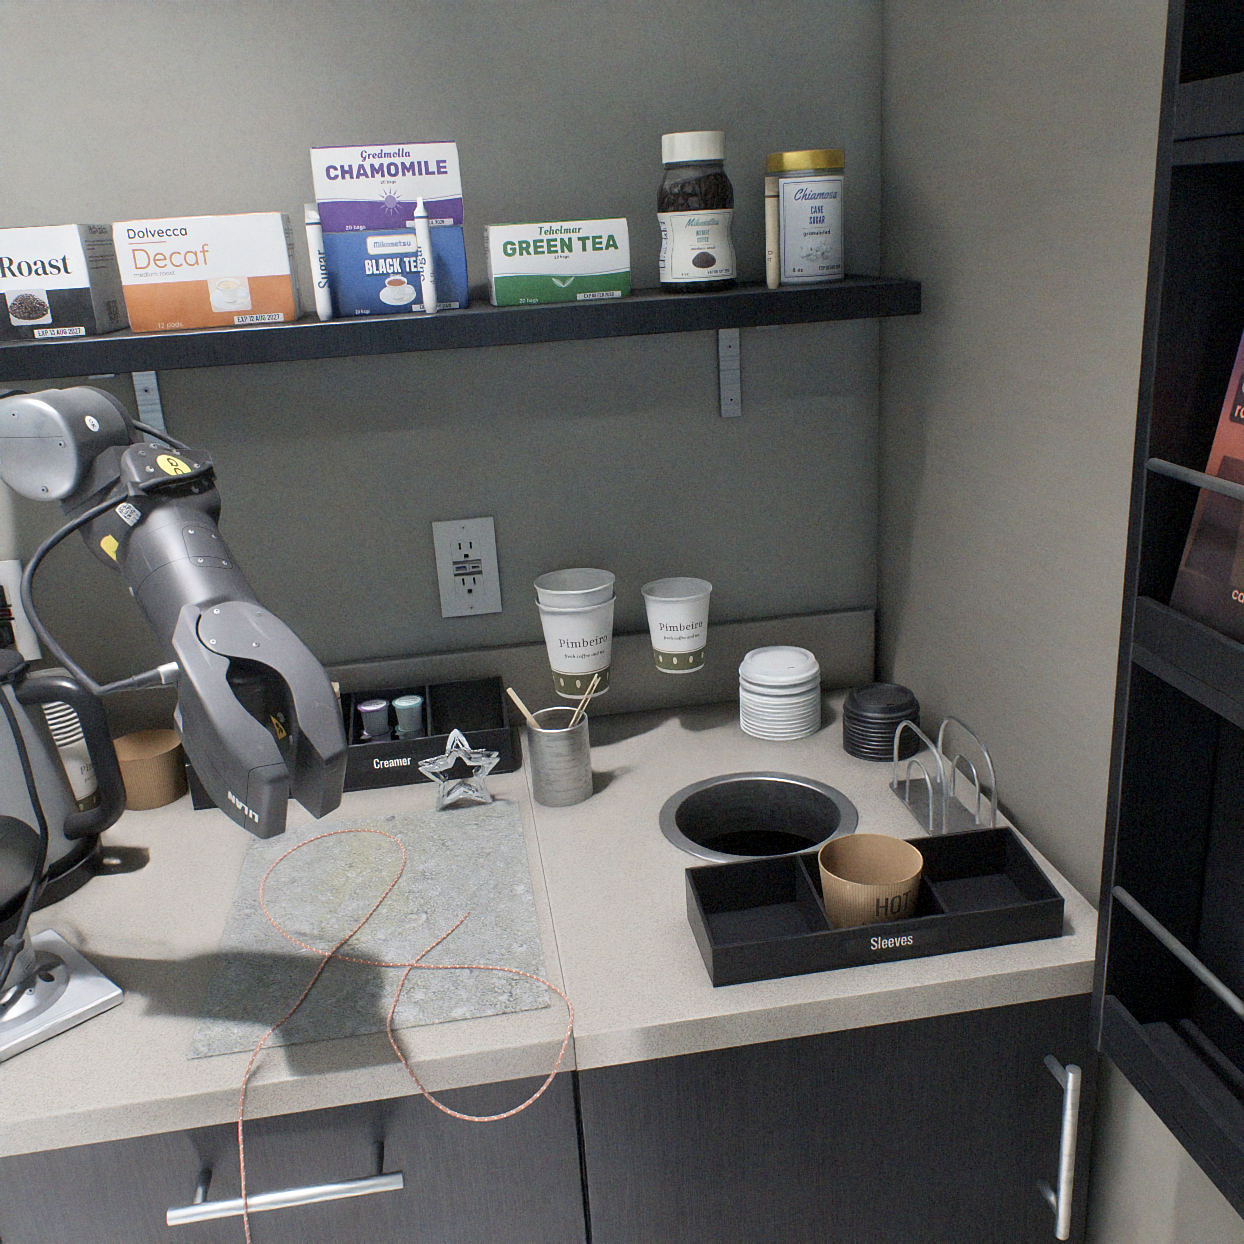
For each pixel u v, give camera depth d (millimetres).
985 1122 1016
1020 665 1132
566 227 1180
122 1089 876
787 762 1327
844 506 1464
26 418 757
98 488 773
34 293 1110
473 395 1355
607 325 1158
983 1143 1023
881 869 1037
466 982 973
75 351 1092
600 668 1344
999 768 1202
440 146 1153
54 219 1236
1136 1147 1011
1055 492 1033
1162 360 725
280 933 1057
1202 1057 842
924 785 1247
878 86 1321
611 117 1289
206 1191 892
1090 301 946
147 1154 900
